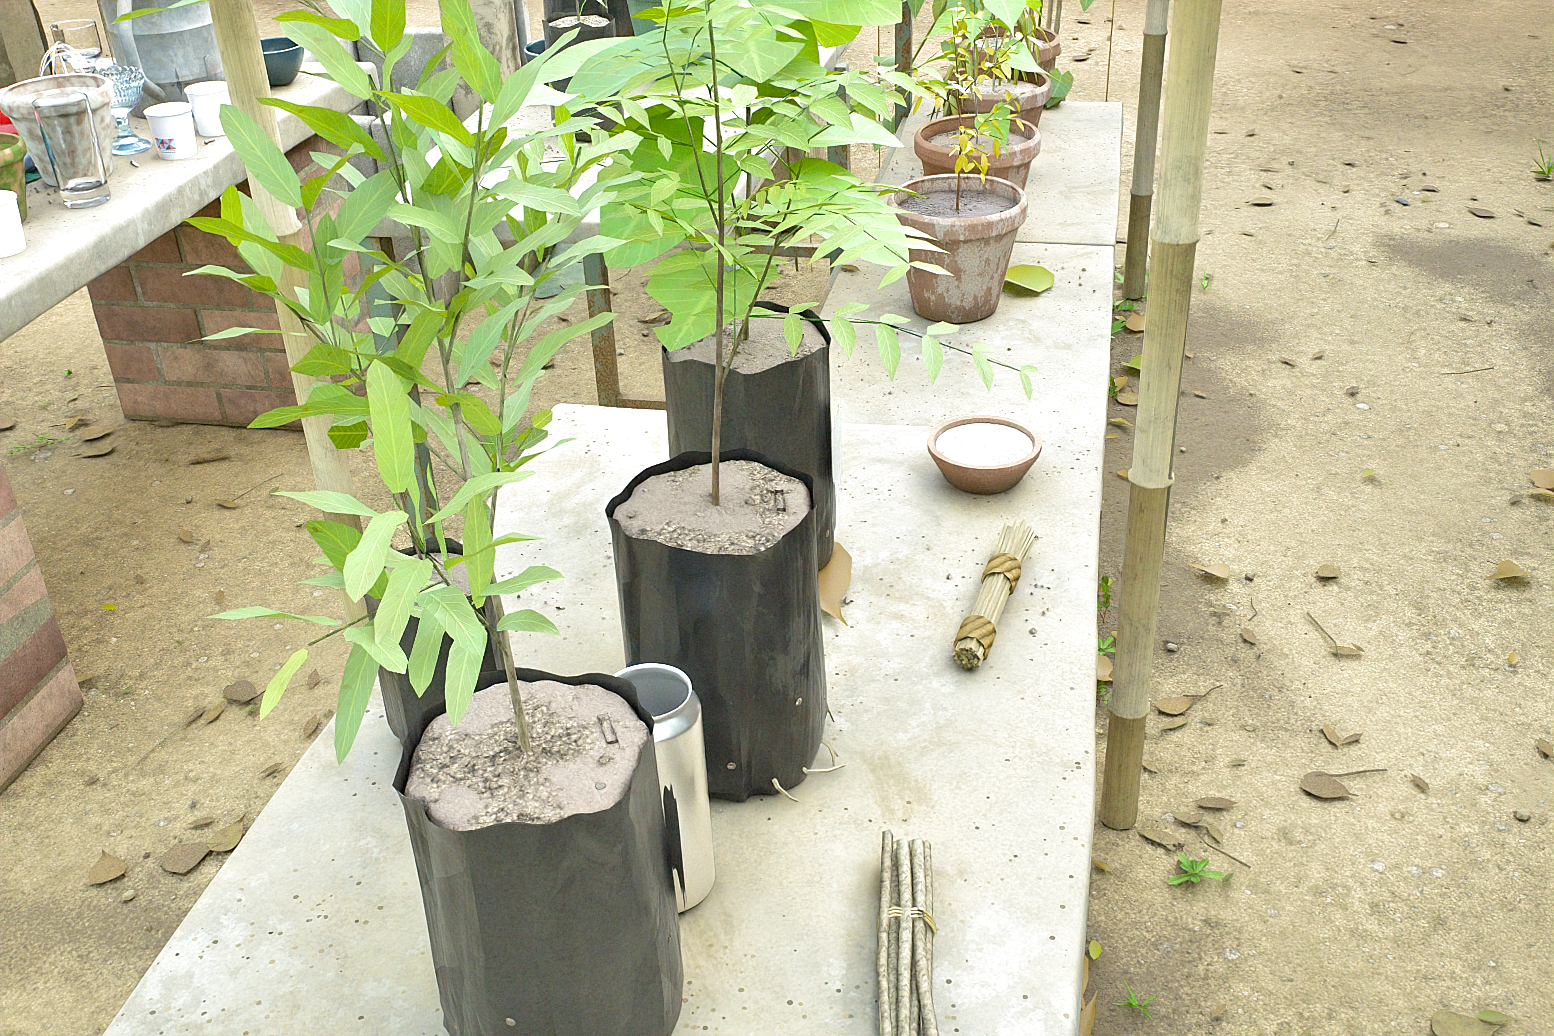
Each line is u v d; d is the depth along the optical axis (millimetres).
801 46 1012
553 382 3172
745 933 1014
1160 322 1616
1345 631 2331
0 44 4299
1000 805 1110
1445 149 4204
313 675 2323
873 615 1319
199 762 2167
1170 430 1682
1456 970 1761
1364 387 3013
